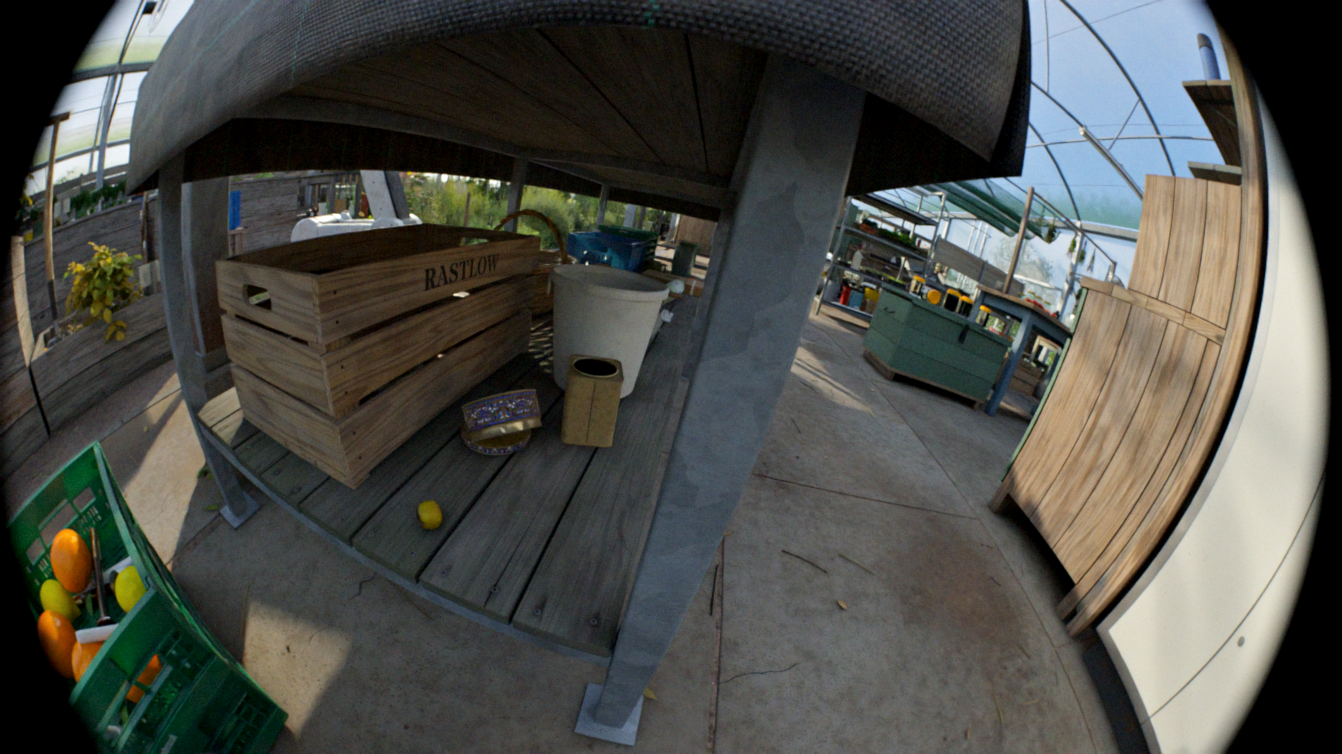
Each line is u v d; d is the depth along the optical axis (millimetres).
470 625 463
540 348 808
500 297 602
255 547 388
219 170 267
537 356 768
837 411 1522
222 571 309
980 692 415
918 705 417
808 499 935
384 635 391
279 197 1835
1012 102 60
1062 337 1812
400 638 399
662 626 244
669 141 775
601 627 292
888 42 57
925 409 1857
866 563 745
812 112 113
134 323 418
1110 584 421
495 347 634
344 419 314
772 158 123
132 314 401
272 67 63
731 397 165
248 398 327
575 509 418
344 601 406
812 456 1141
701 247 7805
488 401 415
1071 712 287
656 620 241
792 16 57
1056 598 620
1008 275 2023
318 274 245
